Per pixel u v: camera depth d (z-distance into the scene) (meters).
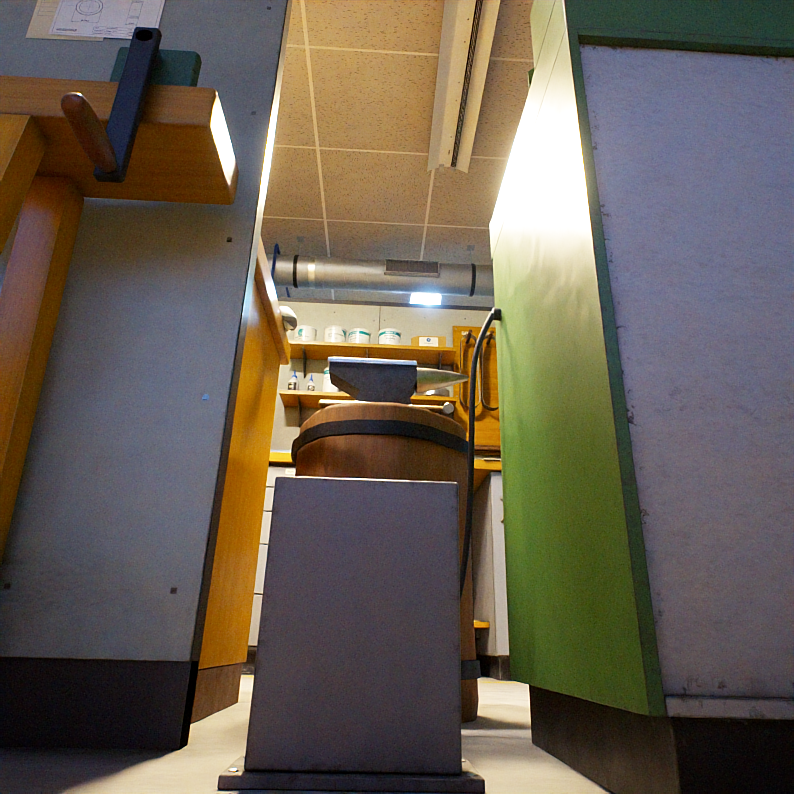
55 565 0.820
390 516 0.674
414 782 0.566
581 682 0.621
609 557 0.562
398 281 3.754
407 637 0.626
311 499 0.677
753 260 0.660
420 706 0.602
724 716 0.472
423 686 0.609
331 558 0.653
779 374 0.606
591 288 0.641
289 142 3.164
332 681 0.607
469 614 1.173
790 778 0.466
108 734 0.751
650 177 0.699
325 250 4.031
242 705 1.274
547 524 0.767
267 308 1.424
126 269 1.006
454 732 0.594
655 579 0.522
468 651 1.140
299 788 0.560
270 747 0.582
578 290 0.684
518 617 0.896
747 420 0.585
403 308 3.696
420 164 3.285
